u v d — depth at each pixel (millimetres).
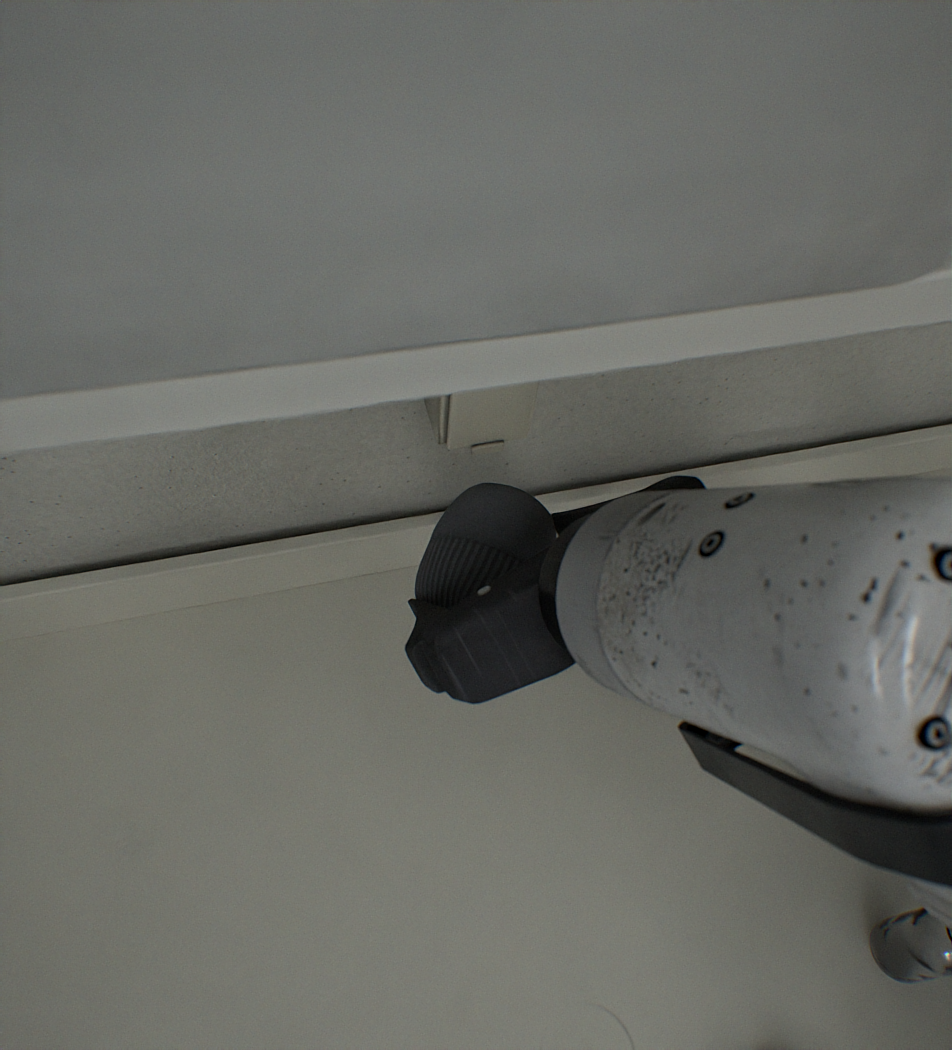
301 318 172
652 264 185
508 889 576
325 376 194
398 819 597
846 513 177
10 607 616
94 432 190
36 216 138
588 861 591
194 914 553
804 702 172
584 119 148
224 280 158
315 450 609
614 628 243
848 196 182
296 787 604
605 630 249
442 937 556
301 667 658
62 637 658
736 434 741
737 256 190
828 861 604
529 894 575
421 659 334
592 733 645
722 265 191
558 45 135
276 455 602
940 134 174
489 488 438
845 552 169
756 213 179
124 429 192
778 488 215
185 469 590
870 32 149
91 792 592
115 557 654
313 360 184
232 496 628
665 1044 531
